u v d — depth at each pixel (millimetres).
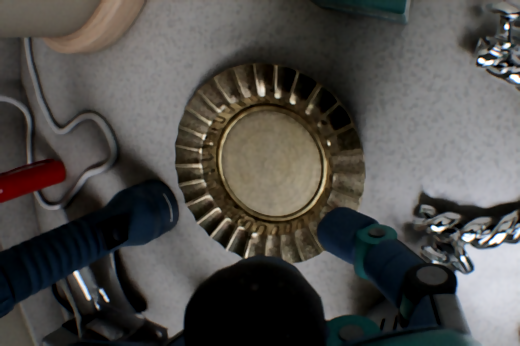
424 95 167
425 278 86
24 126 312
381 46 170
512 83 132
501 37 121
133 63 236
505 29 119
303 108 182
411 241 186
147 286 280
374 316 185
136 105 242
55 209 306
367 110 181
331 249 124
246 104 201
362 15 166
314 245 194
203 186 219
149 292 281
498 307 170
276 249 206
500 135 154
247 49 200
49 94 283
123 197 219
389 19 156
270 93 188
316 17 180
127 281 290
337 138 178
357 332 73
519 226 148
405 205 184
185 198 223
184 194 223
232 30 201
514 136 151
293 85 179
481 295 174
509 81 132
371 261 105
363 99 181
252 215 219
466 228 157
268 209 214
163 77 228
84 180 277
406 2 133
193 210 222
